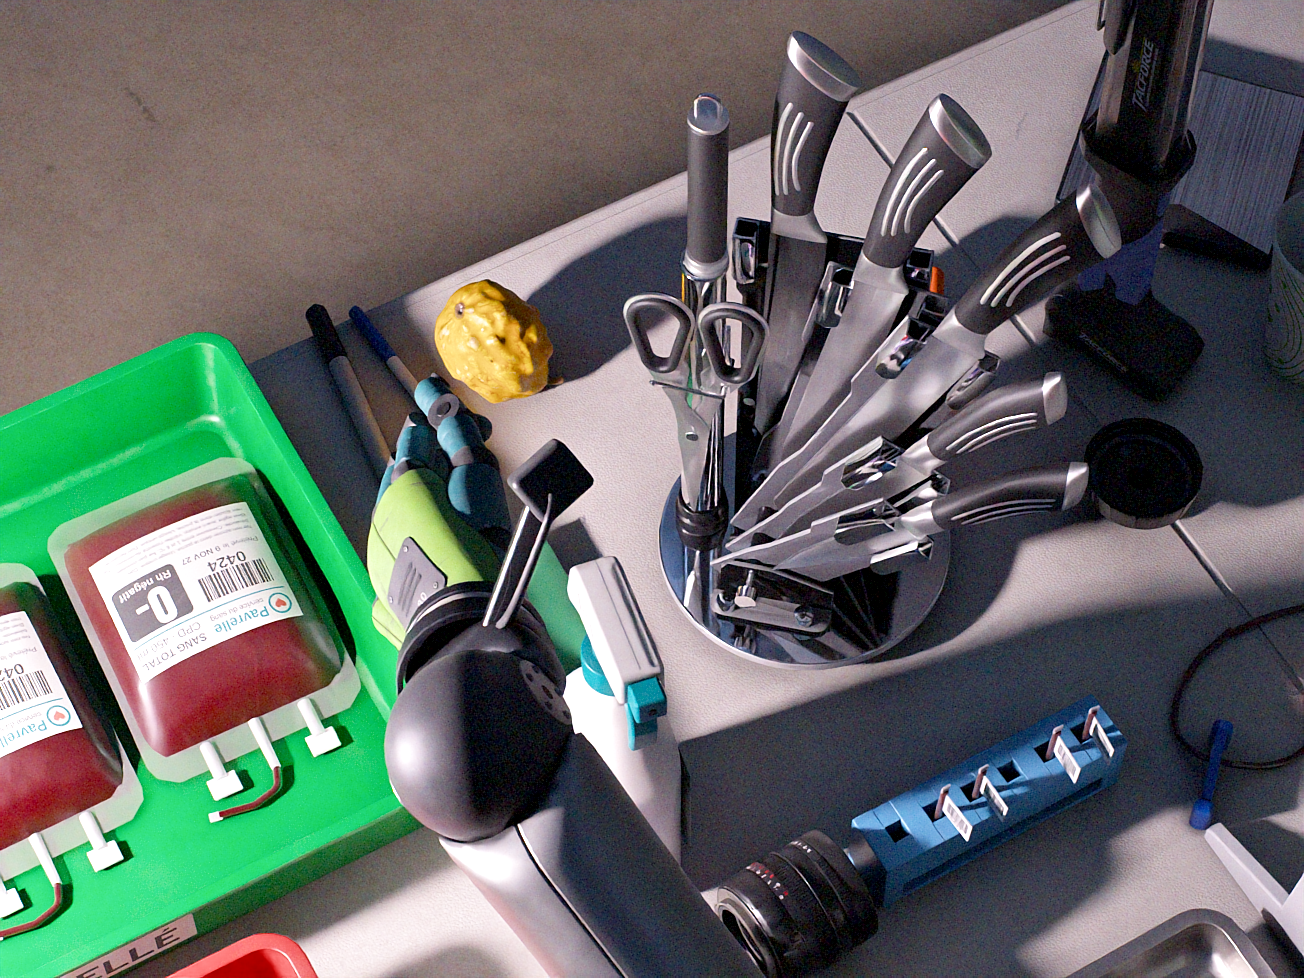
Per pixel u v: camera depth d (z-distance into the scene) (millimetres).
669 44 2905
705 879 1558
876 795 1587
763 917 1471
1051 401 1444
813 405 1565
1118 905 1548
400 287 2730
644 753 1441
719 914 1513
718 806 1583
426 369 1753
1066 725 1560
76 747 1570
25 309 2717
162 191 2798
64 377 2671
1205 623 1648
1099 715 1563
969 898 1551
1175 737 1606
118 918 1541
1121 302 1705
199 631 1596
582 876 1067
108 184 2804
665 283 1789
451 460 1237
